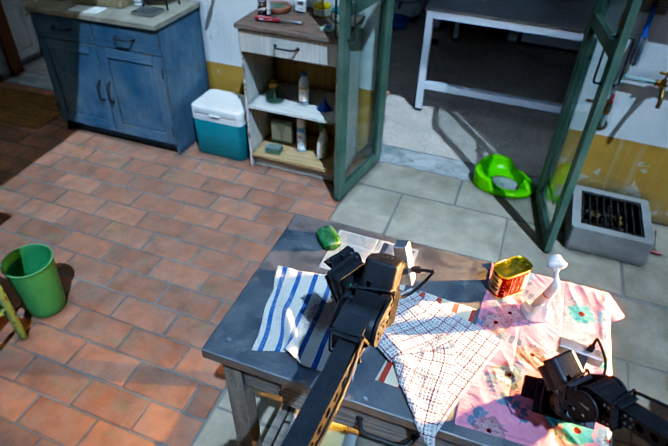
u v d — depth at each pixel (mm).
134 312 2371
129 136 3476
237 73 3362
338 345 788
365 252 1500
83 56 3142
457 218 2957
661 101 2443
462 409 1129
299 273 1427
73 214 2888
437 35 5137
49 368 2131
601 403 883
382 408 1127
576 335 1291
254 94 3077
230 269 2599
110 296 2440
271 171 3258
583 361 1050
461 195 3123
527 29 3326
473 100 4079
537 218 2977
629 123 2709
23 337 2217
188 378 2123
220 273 2579
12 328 2278
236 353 1224
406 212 2985
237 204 2997
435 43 4956
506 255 2735
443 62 4629
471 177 3270
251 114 3104
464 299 1374
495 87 4272
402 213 2977
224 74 3400
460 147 3538
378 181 3210
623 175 2885
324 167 3132
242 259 2654
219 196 3054
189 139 3429
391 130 3683
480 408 1132
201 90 3419
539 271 2651
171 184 3129
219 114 3164
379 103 3065
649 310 2471
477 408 1132
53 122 3659
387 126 3725
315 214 2946
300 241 1528
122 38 2954
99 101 3320
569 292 1402
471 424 1103
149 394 2057
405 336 1250
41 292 2224
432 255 1499
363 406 1134
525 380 1110
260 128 3264
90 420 1963
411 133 3660
